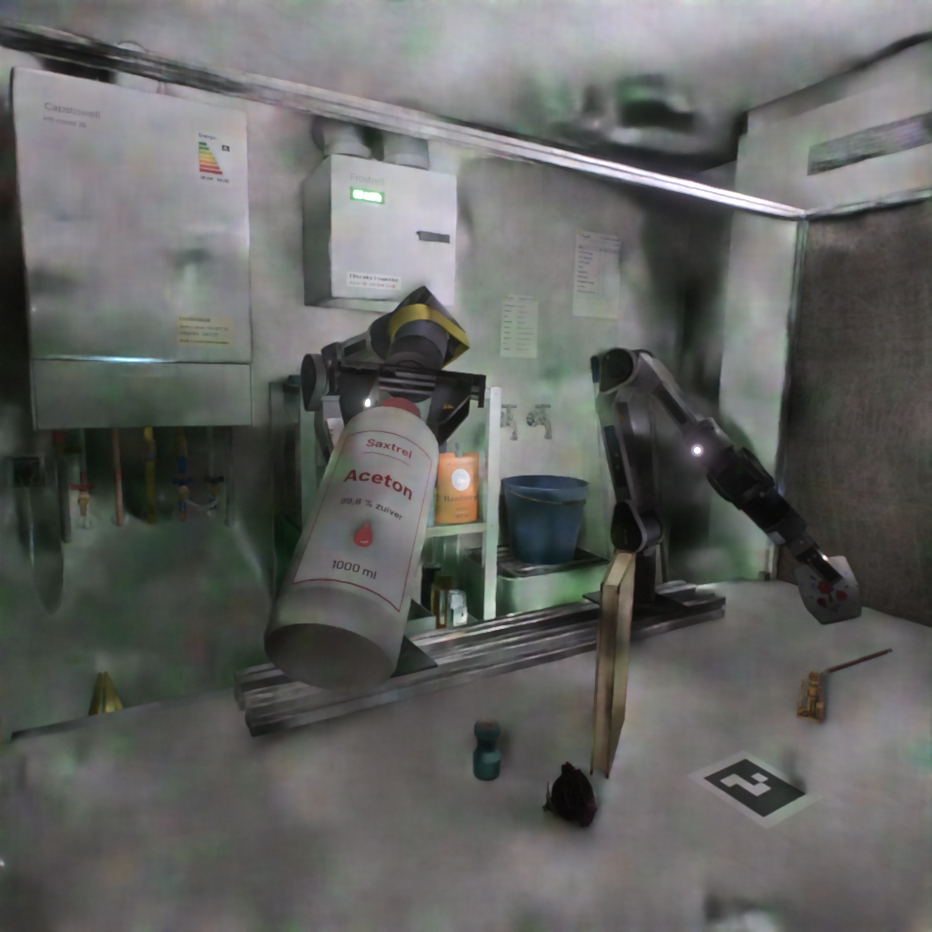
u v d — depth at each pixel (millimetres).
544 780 706
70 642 1720
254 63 1684
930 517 1160
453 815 647
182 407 1489
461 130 910
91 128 1333
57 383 1366
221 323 1503
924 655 1049
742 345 1929
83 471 1609
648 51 1573
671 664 998
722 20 1426
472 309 2151
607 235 2368
